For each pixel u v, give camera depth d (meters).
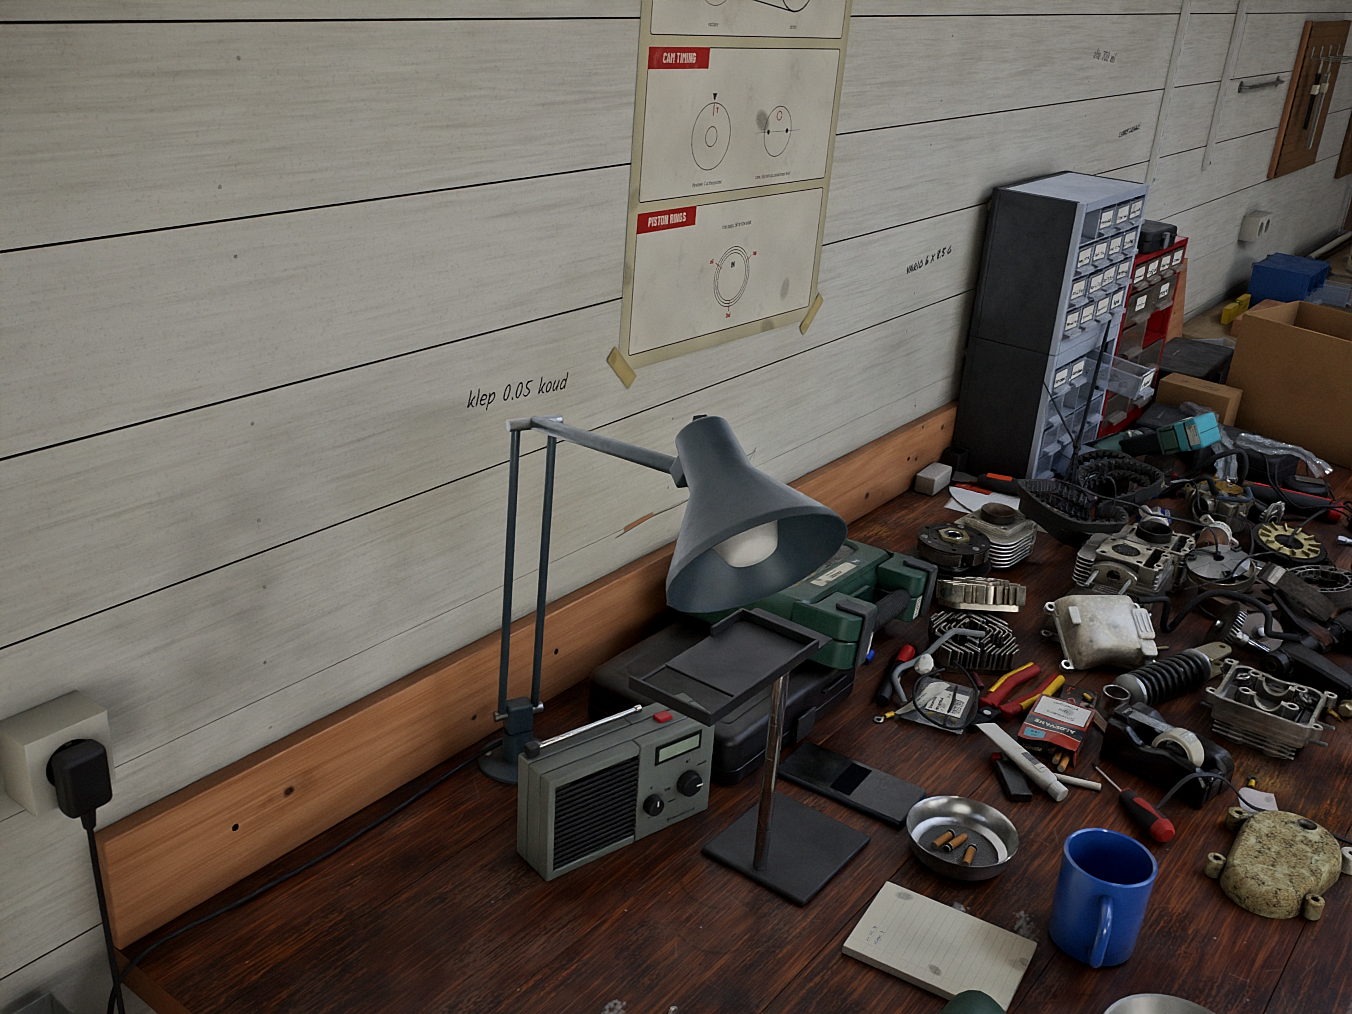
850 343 1.884
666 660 1.487
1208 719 1.563
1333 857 1.291
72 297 0.917
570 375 1.389
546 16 1.204
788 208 1.637
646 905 1.199
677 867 1.250
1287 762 1.488
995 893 1.247
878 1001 1.109
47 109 0.864
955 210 2.044
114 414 0.970
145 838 1.088
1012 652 1.623
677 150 1.420
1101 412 2.381
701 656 1.085
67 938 1.079
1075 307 2.097
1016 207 2.055
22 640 0.967
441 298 1.204
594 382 1.426
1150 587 1.755
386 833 1.268
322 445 1.141
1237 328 3.207
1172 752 1.407
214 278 1.004
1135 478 2.100
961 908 1.224
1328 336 2.375
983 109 2.006
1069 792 1.406
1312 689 1.538
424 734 1.341
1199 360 2.733
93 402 0.954
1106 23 2.302
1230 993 1.145
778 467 1.821
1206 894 1.266
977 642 1.620
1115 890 1.124
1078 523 1.833
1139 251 2.317
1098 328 2.222
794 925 1.188
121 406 0.973
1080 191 2.095
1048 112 2.213
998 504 1.941
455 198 1.181
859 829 1.323
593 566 1.530
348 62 1.044
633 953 1.141
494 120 1.190
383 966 1.108
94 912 1.094
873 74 1.709
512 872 1.228
